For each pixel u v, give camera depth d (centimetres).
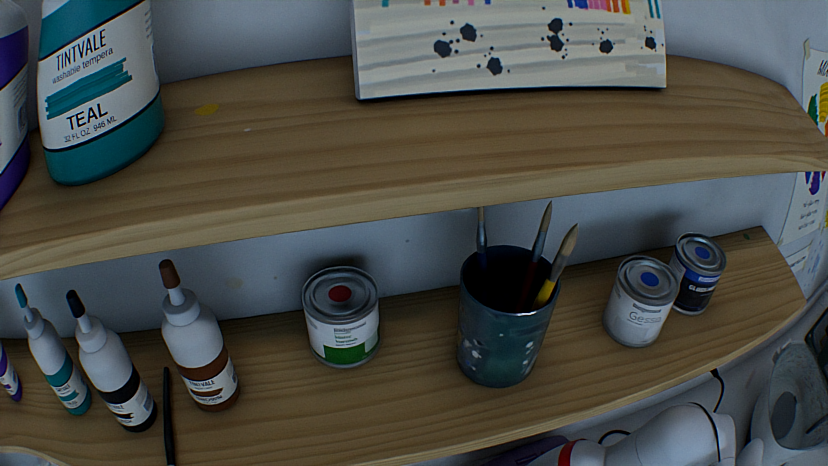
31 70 31.7
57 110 23.6
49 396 45.1
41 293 48.0
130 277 50.4
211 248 50.8
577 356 53.7
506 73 35.3
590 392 50.1
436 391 50.6
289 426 47.1
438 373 52.3
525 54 35.1
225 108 34.6
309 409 48.7
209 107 34.9
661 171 30.8
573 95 36.9
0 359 37.7
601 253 64.9
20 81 23.8
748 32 47.4
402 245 56.4
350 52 42.1
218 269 52.6
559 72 36.1
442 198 28.2
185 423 46.3
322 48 41.3
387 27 32.4
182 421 46.5
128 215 25.3
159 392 48.8
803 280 96.7
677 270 56.5
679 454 47.0
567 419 48.5
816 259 95.5
